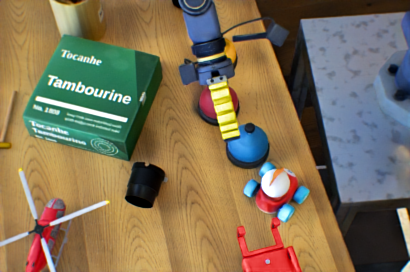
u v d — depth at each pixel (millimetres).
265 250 927
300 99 1480
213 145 1105
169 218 1031
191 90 1169
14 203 1048
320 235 1014
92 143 1066
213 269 985
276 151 1098
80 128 1043
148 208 1041
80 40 1144
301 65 1362
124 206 1043
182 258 995
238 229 912
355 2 2417
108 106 1067
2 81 1183
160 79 1168
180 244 1007
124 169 1081
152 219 1031
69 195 1055
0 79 1186
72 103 1070
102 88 1087
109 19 1264
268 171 992
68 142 1091
